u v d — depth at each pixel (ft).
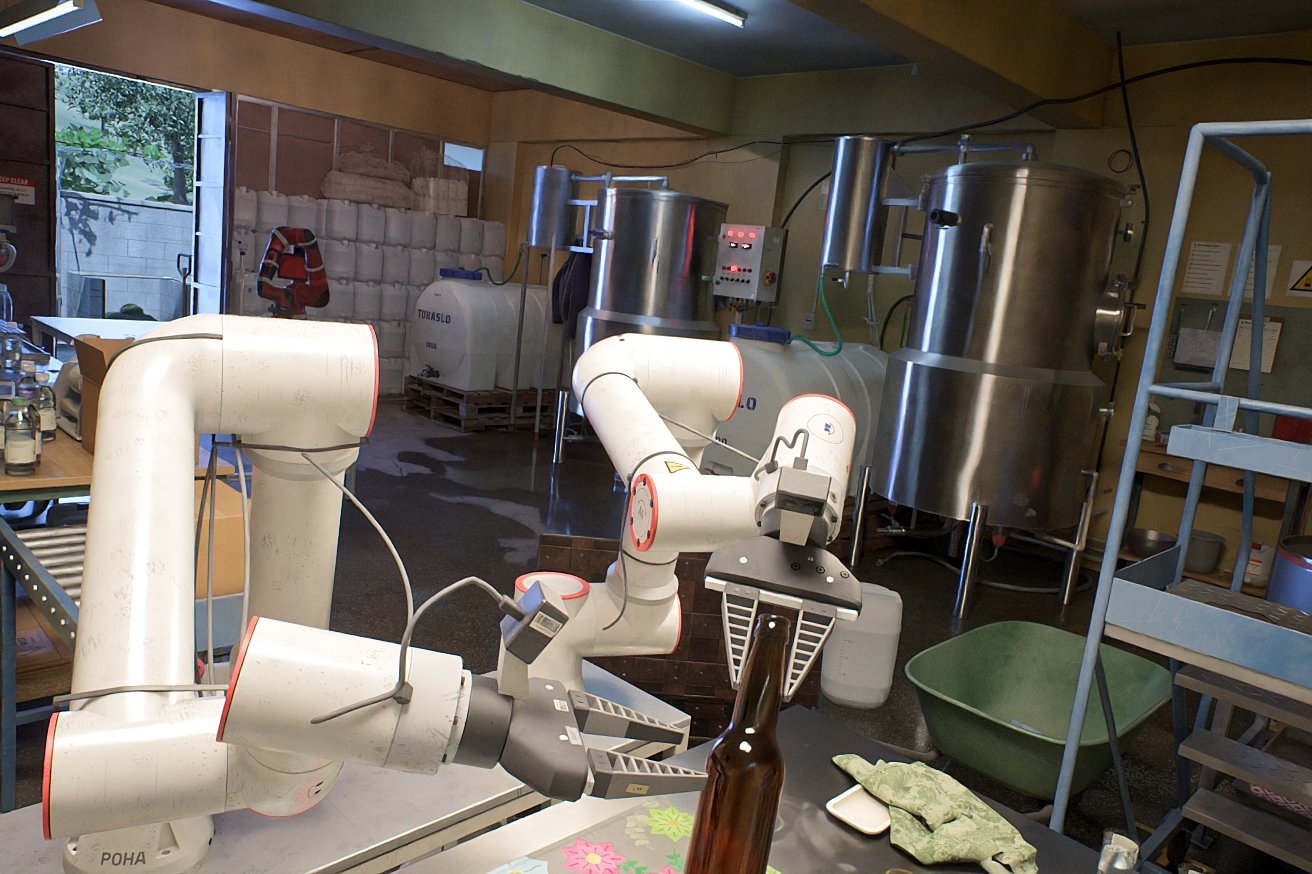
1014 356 15.362
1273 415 17.636
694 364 4.228
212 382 2.792
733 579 2.611
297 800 2.181
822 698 12.034
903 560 18.831
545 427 27.957
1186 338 18.245
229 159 26.299
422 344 27.806
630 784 2.029
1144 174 18.703
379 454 22.755
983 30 15.209
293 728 1.872
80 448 9.092
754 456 17.800
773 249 21.058
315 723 1.873
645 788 2.054
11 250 24.818
